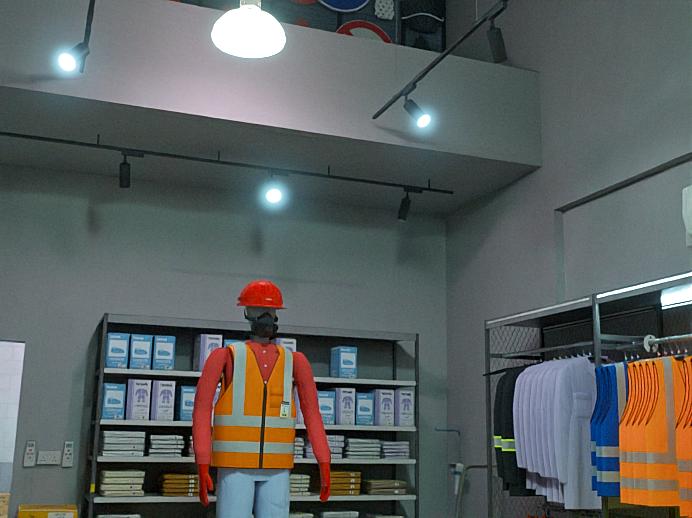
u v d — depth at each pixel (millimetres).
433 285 7176
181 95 5118
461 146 5766
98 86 4946
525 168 6027
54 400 5927
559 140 5806
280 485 4001
